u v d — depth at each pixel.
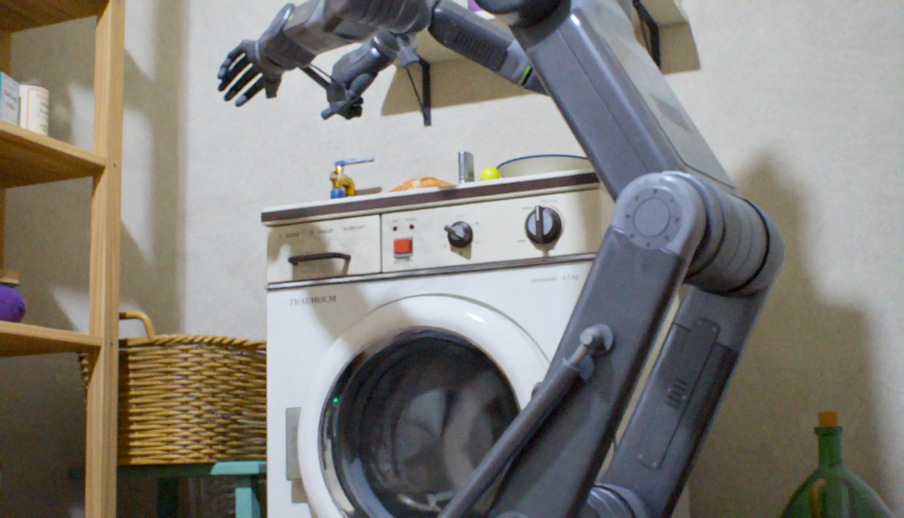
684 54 2.520
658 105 1.441
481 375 2.346
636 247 1.311
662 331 2.202
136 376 2.234
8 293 1.977
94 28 2.672
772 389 2.359
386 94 2.775
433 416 2.380
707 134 2.478
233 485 2.785
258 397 2.352
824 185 2.375
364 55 1.934
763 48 2.459
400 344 1.958
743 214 1.384
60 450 2.456
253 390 2.331
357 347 1.957
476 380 2.349
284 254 2.078
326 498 1.939
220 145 2.929
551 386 1.315
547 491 1.337
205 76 2.975
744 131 2.450
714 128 2.474
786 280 2.377
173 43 2.951
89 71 2.644
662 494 1.535
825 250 2.357
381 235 2.021
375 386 2.058
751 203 1.486
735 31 2.486
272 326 2.074
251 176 2.883
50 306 2.466
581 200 1.888
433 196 1.977
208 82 2.969
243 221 2.874
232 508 2.778
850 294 2.328
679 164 1.352
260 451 2.373
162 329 2.813
